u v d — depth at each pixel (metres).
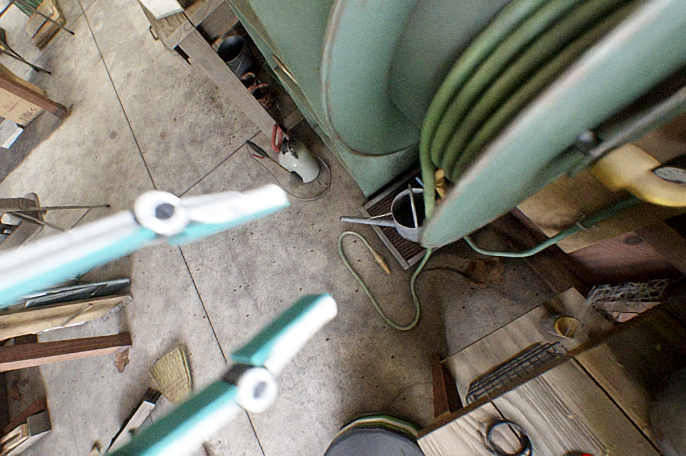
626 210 0.537
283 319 0.152
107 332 1.923
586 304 0.940
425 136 0.279
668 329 0.417
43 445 1.888
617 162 0.224
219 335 1.621
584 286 1.081
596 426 0.420
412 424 1.117
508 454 0.445
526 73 0.192
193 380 1.612
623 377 0.422
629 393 0.416
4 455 1.833
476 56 0.211
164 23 0.986
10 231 1.758
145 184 2.135
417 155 1.361
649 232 0.609
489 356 0.998
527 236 1.182
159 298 1.835
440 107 0.245
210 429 0.110
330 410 1.326
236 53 1.706
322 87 0.272
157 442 0.095
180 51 1.092
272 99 1.581
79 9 3.196
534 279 1.172
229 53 1.686
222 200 0.127
